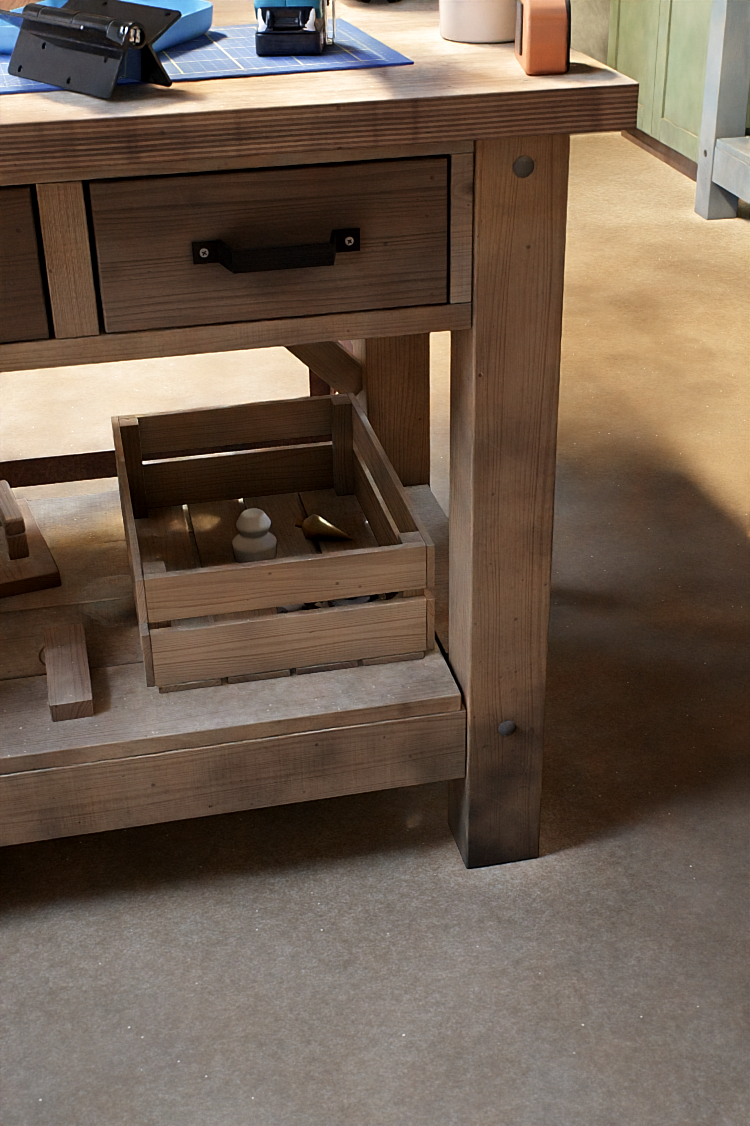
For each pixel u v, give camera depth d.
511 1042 1.339
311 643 1.461
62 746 1.378
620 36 4.197
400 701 1.433
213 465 1.777
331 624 1.456
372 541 1.705
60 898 1.518
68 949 1.453
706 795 1.647
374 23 1.416
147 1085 1.303
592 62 1.223
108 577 1.658
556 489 2.329
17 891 1.529
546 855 1.563
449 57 1.254
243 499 1.811
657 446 2.464
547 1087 1.293
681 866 1.544
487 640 1.413
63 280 1.168
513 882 1.527
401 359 1.770
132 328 1.197
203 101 1.115
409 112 1.120
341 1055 1.329
